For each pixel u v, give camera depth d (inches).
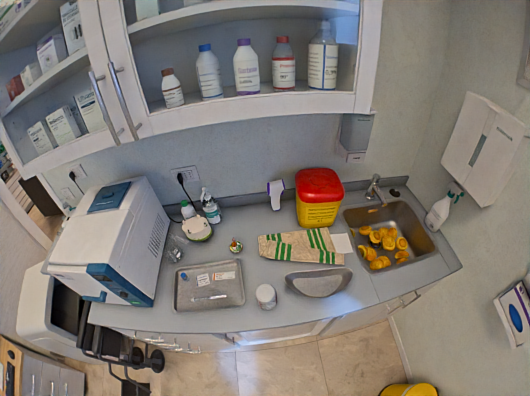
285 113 16.00
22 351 16.22
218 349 43.70
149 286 25.08
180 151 30.28
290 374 42.52
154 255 28.46
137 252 23.95
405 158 37.10
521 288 11.82
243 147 31.60
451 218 28.67
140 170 31.24
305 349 47.43
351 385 38.18
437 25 17.84
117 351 29.27
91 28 7.78
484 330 17.65
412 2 15.97
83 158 26.87
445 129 27.13
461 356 20.97
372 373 39.56
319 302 25.31
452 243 28.47
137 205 25.72
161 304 25.36
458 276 26.38
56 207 83.99
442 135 28.21
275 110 15.71
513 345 9.57
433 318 31.77
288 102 15.35
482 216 21.45
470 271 23.58
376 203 37.86
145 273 24.86
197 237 31.53
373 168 38.05
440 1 14.55
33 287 24.07
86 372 34.81
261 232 34.59
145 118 14.22
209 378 41.61
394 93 27.08
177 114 14.63
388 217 41.40
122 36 9.22
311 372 42.46
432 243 30.12
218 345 37.57
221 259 31.03
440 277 25.00
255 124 29.14
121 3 7.46
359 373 40.31
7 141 9.98
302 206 31.00
